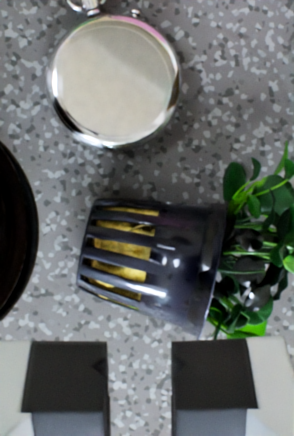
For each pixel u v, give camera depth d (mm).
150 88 363
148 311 352
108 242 346
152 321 388
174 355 116
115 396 388
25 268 319
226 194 383
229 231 364
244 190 390
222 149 387
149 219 347
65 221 378
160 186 384
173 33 380
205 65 383
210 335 393
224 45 384
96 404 107
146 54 362
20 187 293
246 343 118
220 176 388
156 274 341
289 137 391
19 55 370
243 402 107
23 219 293
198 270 338
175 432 108
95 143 362
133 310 356
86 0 363
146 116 362
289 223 358
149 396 390
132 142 363
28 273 309
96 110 359
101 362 115
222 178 388
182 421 107
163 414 392
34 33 370
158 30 378
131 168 381
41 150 374
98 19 361
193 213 351
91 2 363
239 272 350
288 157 392
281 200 366
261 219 392
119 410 389
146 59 362
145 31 363
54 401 107
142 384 389
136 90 362
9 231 291
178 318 350
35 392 109
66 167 377
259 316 353
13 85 370
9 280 293
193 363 114
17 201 293
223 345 117
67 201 378
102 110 360
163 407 392
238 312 340
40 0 369
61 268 380
